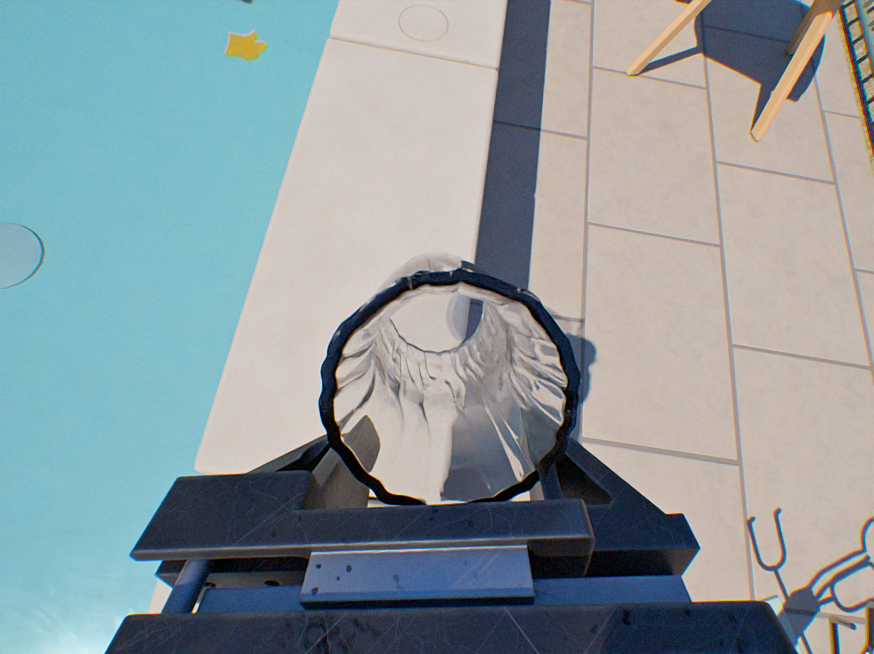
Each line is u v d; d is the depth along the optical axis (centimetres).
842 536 91.4
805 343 105.4
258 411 38.9
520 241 107.1
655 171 118.1
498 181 112.2
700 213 115.0
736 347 103.5
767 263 111.9
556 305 102.4
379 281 44.1
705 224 114.0
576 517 6.9
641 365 99.6
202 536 7.4
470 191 48.6
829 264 113.7
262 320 41.6
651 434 94.7
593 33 133.5
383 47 55.3
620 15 137.1
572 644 5.5
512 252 105.9
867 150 128.4
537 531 6.8
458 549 7.0
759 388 100.4
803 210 118.7
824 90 134.7
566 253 107.3
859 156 127.0
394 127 50.5
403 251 45.4
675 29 115.9
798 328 106.6
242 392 39.3
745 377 101.0
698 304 106.2
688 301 106.2
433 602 6.5
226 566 7.9
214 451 37.5
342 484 10.1
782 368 102.6
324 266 44.0
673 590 6.6
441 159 49.6
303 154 48.1
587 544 6.9
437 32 56.1
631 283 106.2
